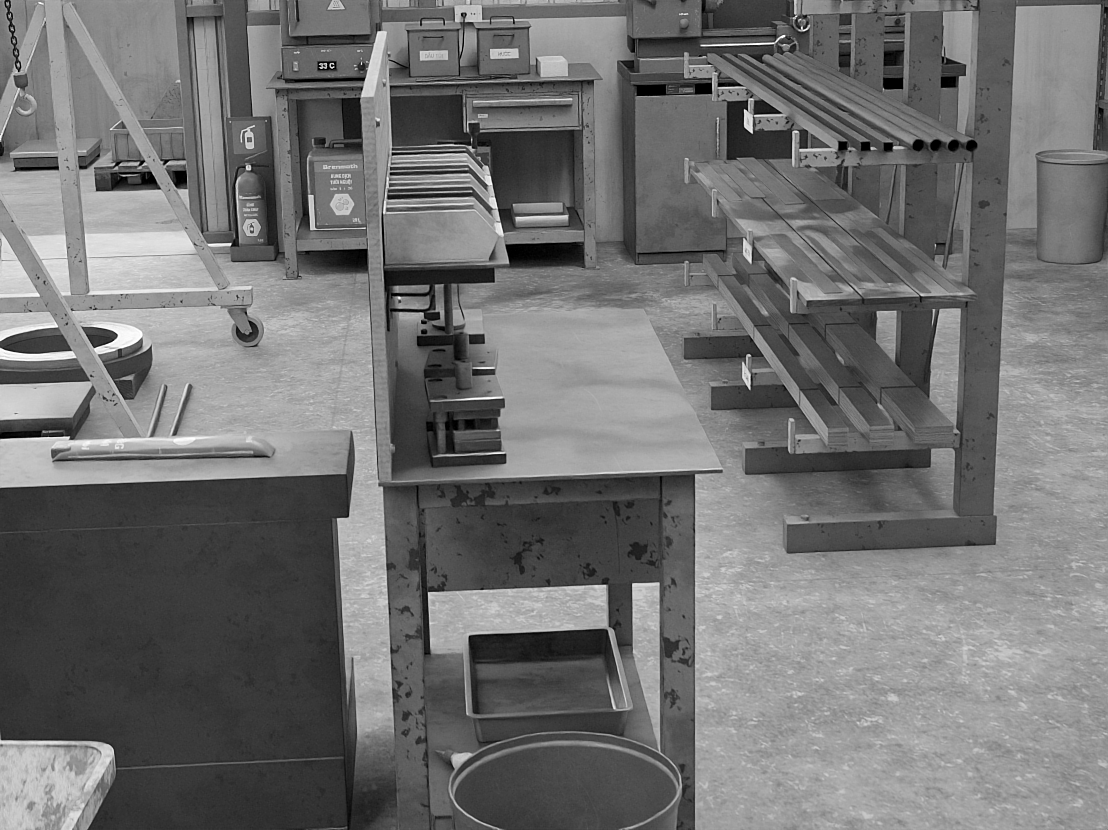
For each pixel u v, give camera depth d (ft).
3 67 39.602
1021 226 29.815
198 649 11.129
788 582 15.509
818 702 13.306
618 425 9.972
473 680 12.273
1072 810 11.742
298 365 22.523
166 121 36.438
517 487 9.334
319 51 26.688
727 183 20.730
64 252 29.428
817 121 16.312
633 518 10.891
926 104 17.368
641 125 27.097
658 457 9.428
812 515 16.269
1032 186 29.653
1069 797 11.903
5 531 10.856
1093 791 11.973
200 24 28.770
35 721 11.182
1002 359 22.162
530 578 10.948
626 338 11.772
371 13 26.789
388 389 9.198
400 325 12.218
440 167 10.461
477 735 11.479
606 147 29.040
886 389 16.768
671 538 9.443
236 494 10.889
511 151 28.959
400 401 10.497
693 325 24.060
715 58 21.539
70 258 22.939
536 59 27.423
